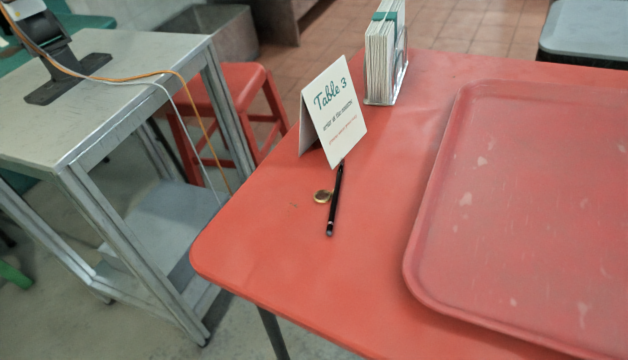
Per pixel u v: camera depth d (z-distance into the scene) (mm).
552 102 594
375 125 627
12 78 914
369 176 549
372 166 562
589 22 1077
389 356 375
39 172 682
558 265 409
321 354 1097
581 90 580
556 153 520
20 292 1420
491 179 506
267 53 2461
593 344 351
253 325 1190
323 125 539
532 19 2245
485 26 2272
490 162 527
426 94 665
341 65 547
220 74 975
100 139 708
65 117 744
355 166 568
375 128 622
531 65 677
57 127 722
